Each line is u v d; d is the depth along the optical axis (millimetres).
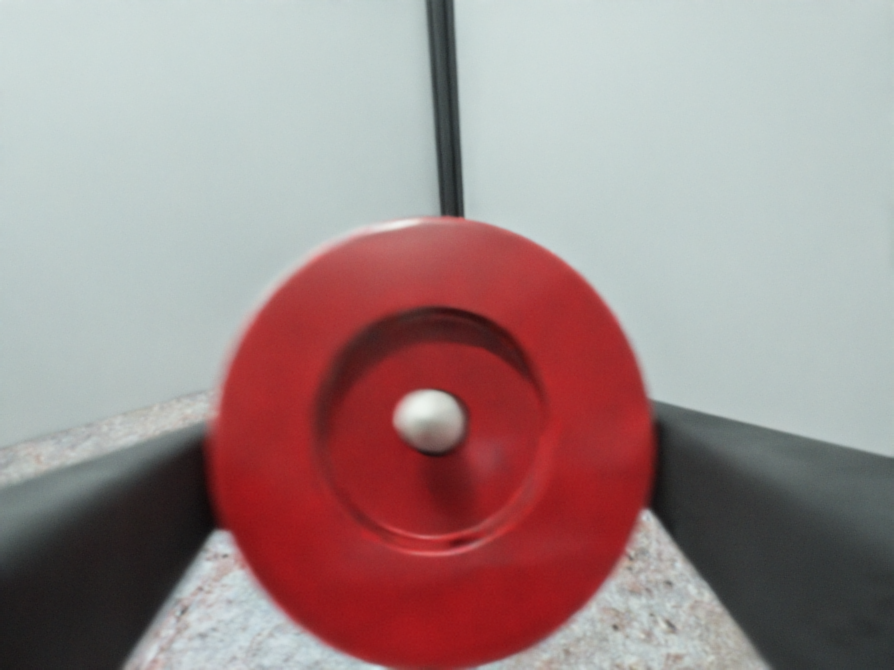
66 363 561
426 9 629
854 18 286
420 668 70
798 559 50
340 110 621
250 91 563
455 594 72
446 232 85
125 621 57
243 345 80
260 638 335
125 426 584
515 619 71
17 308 521
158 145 535
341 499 78
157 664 323
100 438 564
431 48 644
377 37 614
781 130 335
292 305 82
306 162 622
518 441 84
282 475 76
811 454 59
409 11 623
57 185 503
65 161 499
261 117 578
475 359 87
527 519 75
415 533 80
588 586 73
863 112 293
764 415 401
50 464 525
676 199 419
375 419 84
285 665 317
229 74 547
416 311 85
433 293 82
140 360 601
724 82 359
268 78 568
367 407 85
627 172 456
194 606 360
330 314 81
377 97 640
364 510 81
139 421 592
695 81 378
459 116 678
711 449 66
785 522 52
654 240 450
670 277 446
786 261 354
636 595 347
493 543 74
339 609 71
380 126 655
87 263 539
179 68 522
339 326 81
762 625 56
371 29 607
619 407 78
